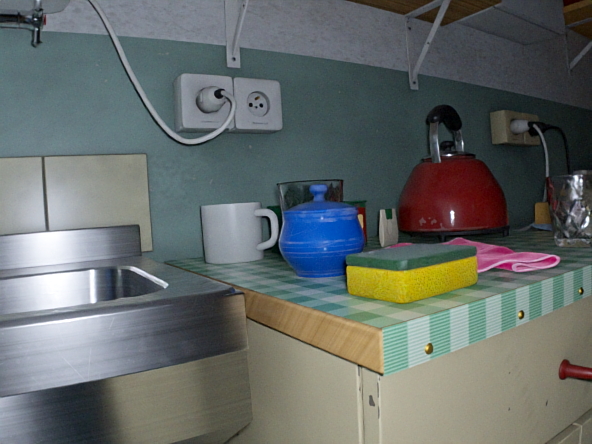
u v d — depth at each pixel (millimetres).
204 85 664
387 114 921
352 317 287
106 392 285
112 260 605
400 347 265
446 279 336
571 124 1355
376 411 283
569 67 1349
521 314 332
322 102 834
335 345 299
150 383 301
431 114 713
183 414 313
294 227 440
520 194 1184
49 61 585
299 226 437
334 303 331
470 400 330
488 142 1105
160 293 340
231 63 730
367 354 270
